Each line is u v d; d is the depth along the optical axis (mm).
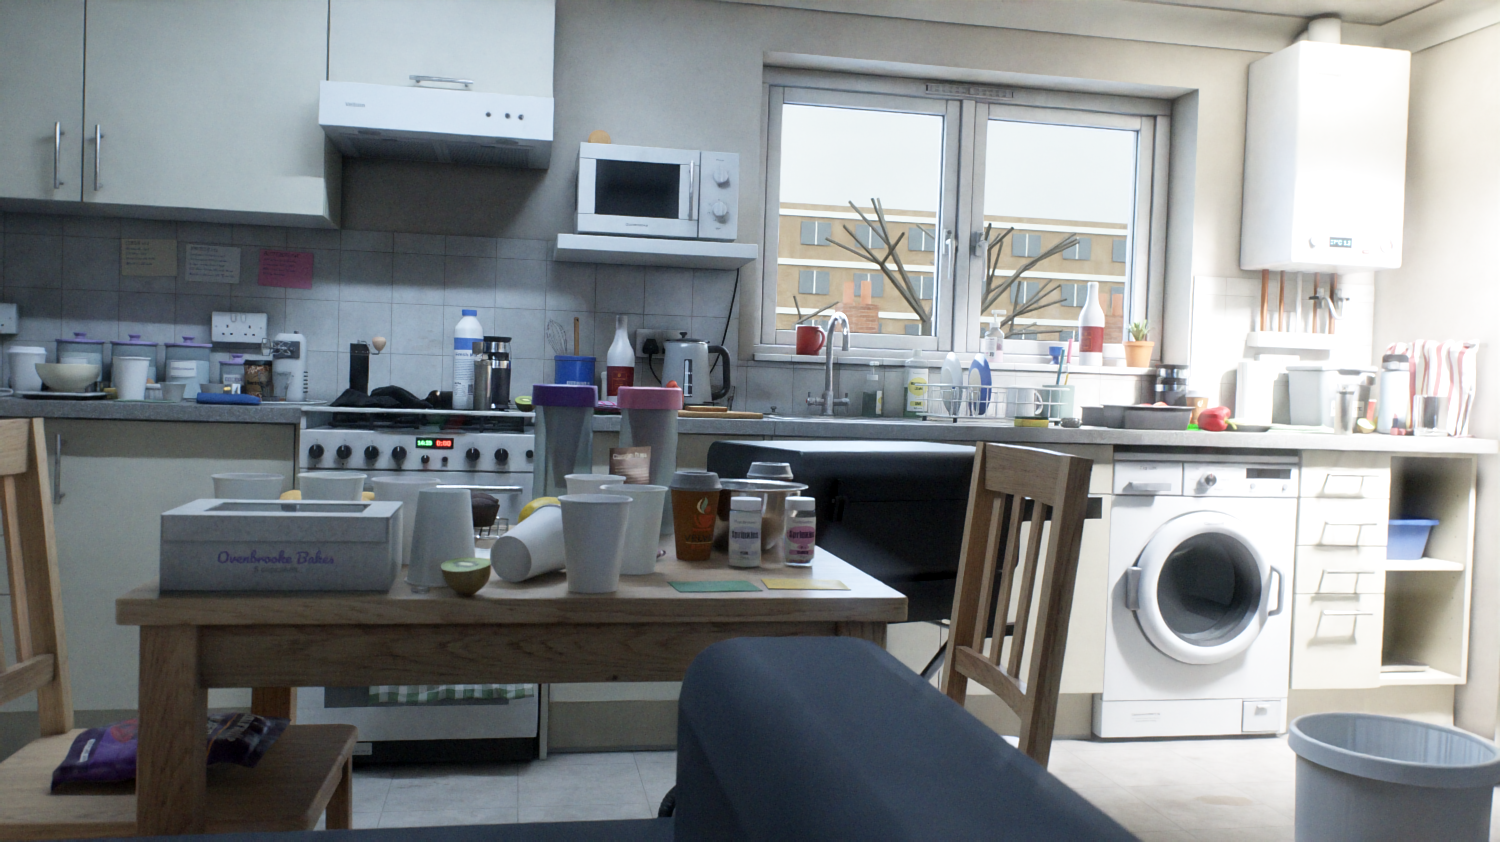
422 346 3641
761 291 4014
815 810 616
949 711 777
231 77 3220
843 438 3327
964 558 2059
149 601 1323
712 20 3781
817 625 1510
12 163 3127
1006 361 4185
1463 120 3870
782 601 1459
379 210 3611
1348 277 4236
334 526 1383
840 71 4035
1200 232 4122
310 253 3570
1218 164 4126
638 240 3380
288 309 3565
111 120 3168
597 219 3383
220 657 1377
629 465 1886
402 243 3620
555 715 3268
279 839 1072
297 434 3055
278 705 1945
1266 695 3611
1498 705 3303
